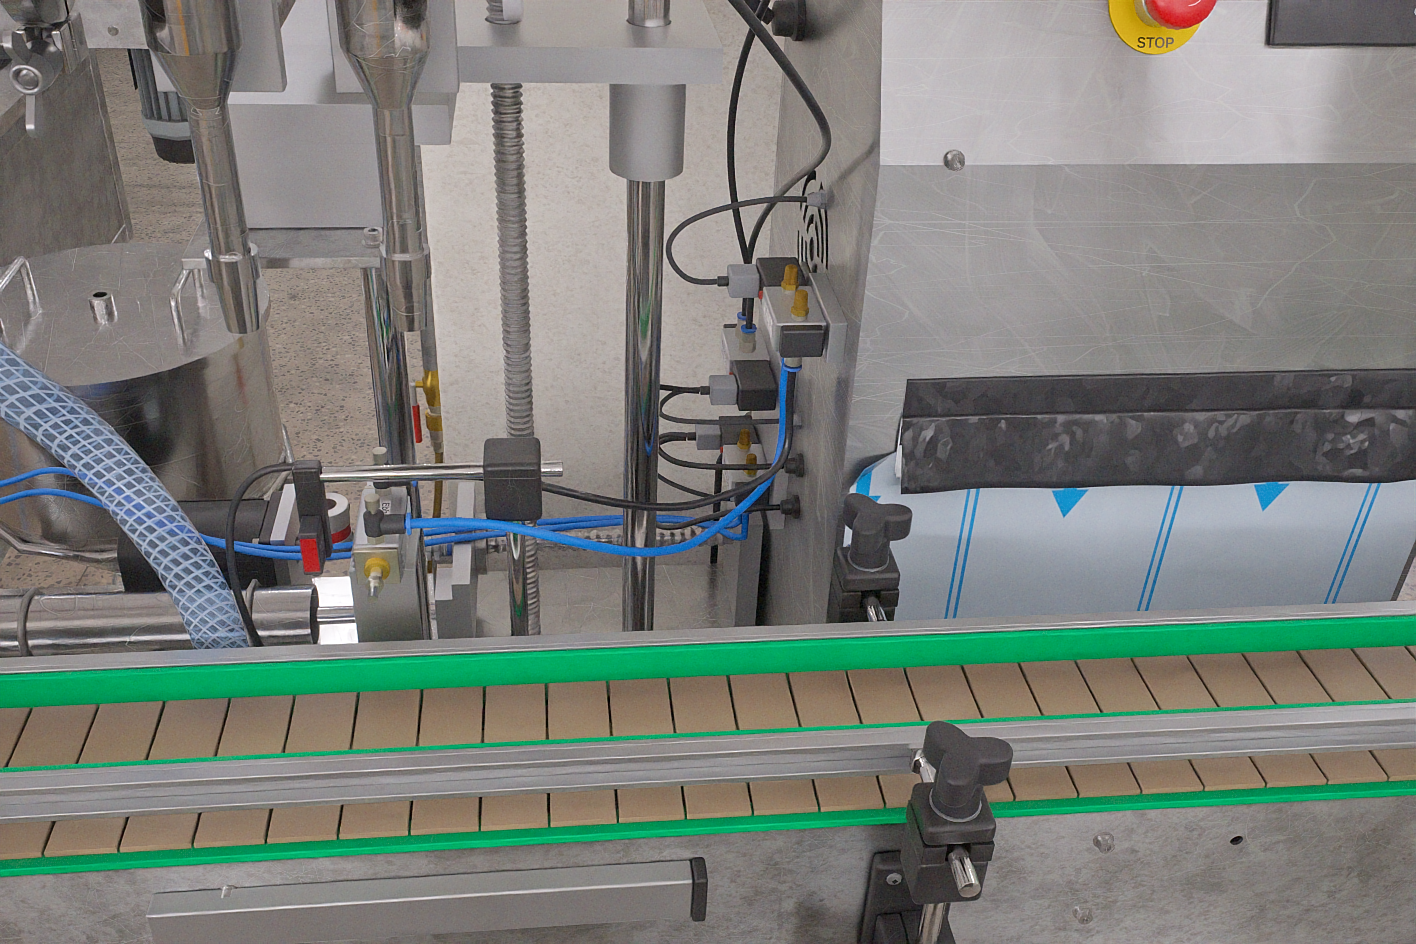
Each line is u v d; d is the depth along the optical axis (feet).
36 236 7.755
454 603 3.736
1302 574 3.324
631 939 2.607
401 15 1.757
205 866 2.370
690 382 4.368
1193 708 2.552
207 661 2.550
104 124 8.957
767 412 3.774
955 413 2.946
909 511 2.790
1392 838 2.687
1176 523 3.190
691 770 2.450
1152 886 2.691
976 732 2.468
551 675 2.635
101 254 4.909
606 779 2.424
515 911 2.446
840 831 2.501
